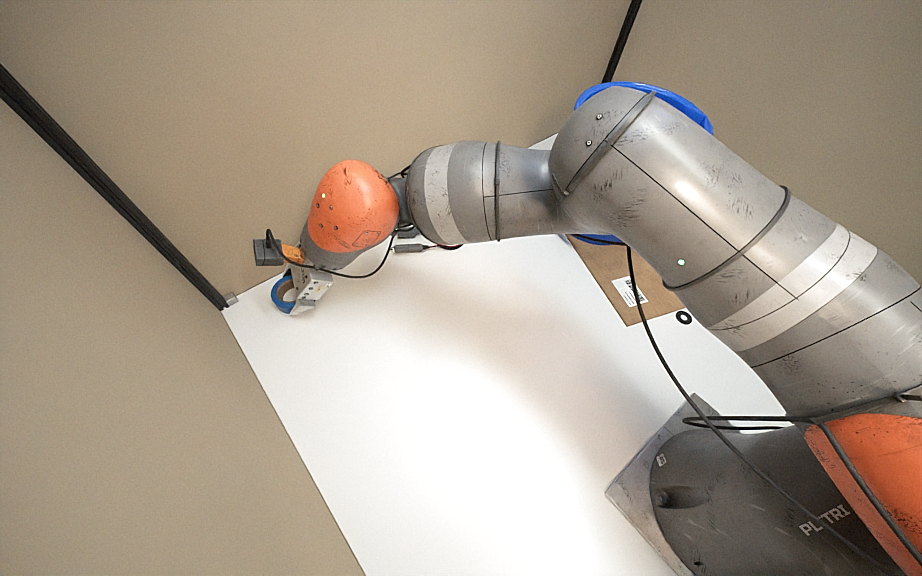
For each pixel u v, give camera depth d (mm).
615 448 627
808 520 387
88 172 455
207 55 463
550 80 937
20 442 155
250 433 439
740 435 521
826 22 708
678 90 966
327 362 688
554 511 571
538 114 1004
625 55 1023
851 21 683
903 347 252
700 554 503
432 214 454
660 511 554
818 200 859
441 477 590
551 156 361
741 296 305
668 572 535
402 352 706
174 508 221
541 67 881
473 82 776
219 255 669
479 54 736
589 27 894
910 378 247
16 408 163
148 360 311
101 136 451
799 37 746
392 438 619
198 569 207
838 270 275
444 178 432
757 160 911
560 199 381
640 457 609
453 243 500
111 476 190
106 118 443
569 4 800
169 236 588
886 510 261
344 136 667
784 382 310
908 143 707
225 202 608
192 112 494
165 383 313
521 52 806
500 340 730
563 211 438
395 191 607
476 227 453
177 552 200
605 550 546
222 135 537
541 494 583
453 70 722
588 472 604
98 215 420
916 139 697
